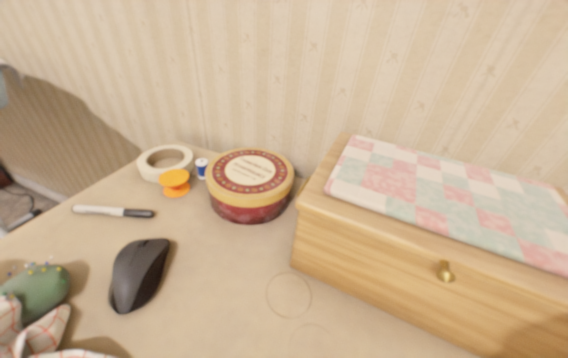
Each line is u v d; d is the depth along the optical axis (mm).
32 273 284
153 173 471
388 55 371
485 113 362
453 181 295
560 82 312
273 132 535
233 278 334
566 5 276
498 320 235
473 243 225
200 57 505
